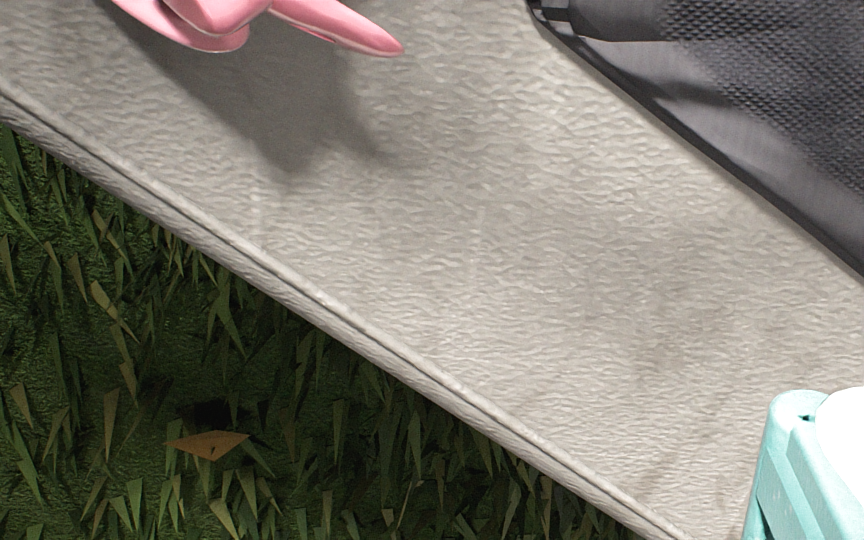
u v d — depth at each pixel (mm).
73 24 221
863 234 252
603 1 213
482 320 276
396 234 257
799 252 262
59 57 226
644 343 281
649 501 325
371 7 219
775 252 262
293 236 257
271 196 250
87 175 248
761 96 227
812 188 243
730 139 234
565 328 278
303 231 256
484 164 244
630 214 254
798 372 289
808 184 242
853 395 89
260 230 256
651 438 306
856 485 84
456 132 239
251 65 227
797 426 88
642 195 250
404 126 237
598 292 270
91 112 234
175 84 230
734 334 280
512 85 231
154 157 242
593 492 323
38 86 230
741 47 219
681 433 305
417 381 292
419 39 224
